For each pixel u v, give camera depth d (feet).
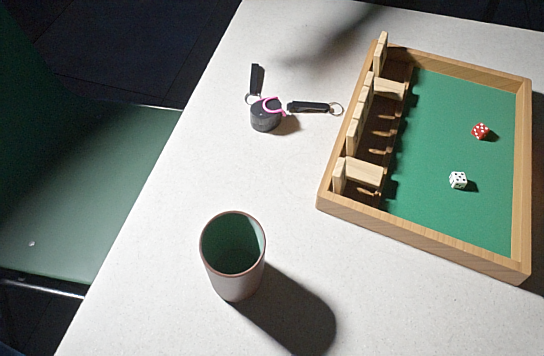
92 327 1.581
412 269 1.688
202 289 1.659
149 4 6.781
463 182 1.850
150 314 1.605
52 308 3.845
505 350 1.498
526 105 2.069
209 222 1.540
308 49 2.539
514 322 1.555
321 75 2.396
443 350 1.503
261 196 1.914
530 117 2.021
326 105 2.211
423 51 2.336
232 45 2.580
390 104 2.211
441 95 2.239
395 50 2.366
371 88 2.079
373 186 1.844
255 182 1.961
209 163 2.035
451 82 2.298
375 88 2.197
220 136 2.138
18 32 3.119
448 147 2.026
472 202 1.838
